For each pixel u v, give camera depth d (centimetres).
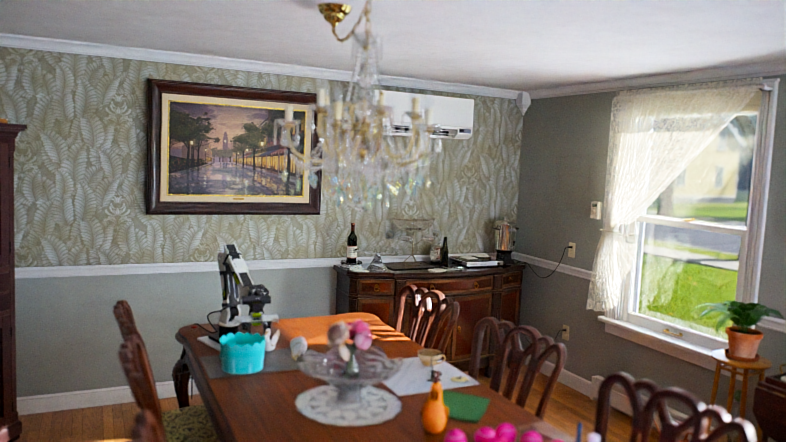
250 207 420.6
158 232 399.1
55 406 380.5
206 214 407.4
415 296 328.3
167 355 409.3
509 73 414.0
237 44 349.9
